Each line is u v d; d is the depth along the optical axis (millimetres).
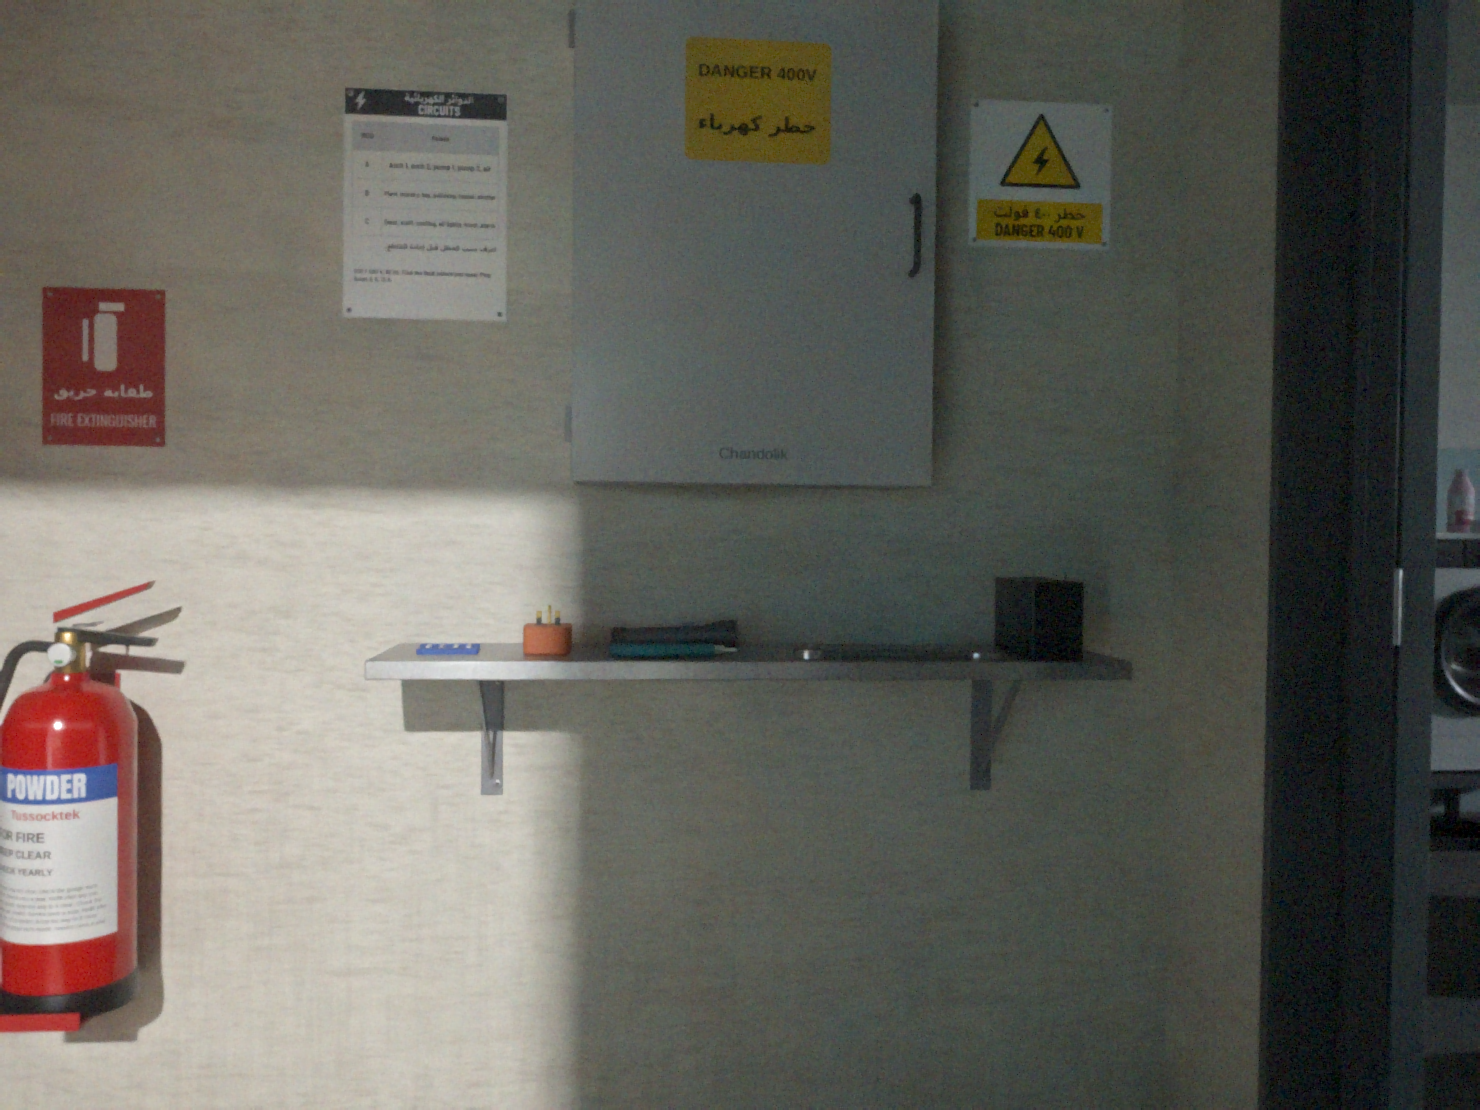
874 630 1658
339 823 1597
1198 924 1612
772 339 1513
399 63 1583
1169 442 1691
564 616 1618
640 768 1632
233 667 1580
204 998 1585
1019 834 1683
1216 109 1584
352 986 1603
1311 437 1432
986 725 1671
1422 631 1468
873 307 1524
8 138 1540
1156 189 1682
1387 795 1451
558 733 1621
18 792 1401
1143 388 1686
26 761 1398
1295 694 1437
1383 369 1439
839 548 1651
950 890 1675
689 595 1633
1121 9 1672
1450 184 4994
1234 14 1540
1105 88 1672
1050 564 1679
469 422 1601
